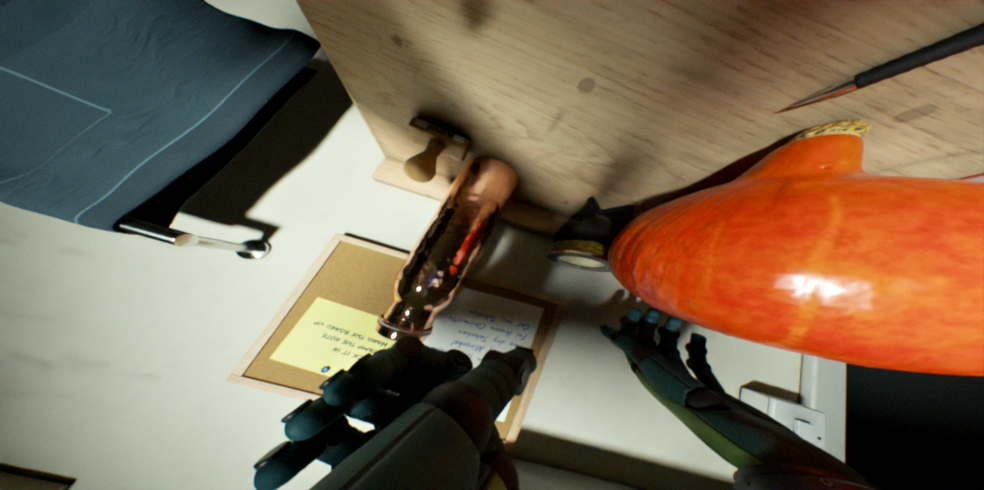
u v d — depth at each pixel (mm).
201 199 278
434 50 139
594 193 243
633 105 137
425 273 195
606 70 122
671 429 294
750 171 130
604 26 104
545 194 277
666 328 237
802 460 102
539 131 179
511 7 107
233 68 235
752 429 116
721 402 135
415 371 87
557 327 287
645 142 160
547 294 312
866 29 84
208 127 210
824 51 92
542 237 331
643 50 109
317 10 135
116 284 246
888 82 96
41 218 250
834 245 80
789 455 104
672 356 216
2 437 208
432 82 162
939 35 80
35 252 242
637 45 108
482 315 279
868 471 632
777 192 102
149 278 252
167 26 227
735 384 321
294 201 293
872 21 81
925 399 609
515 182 251
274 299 264
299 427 69
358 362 73
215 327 250
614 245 170
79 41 200
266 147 304
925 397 610
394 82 173
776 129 127
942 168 122
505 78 143
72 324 233
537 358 276
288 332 247
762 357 337
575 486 242
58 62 196
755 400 299
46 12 206
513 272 313
